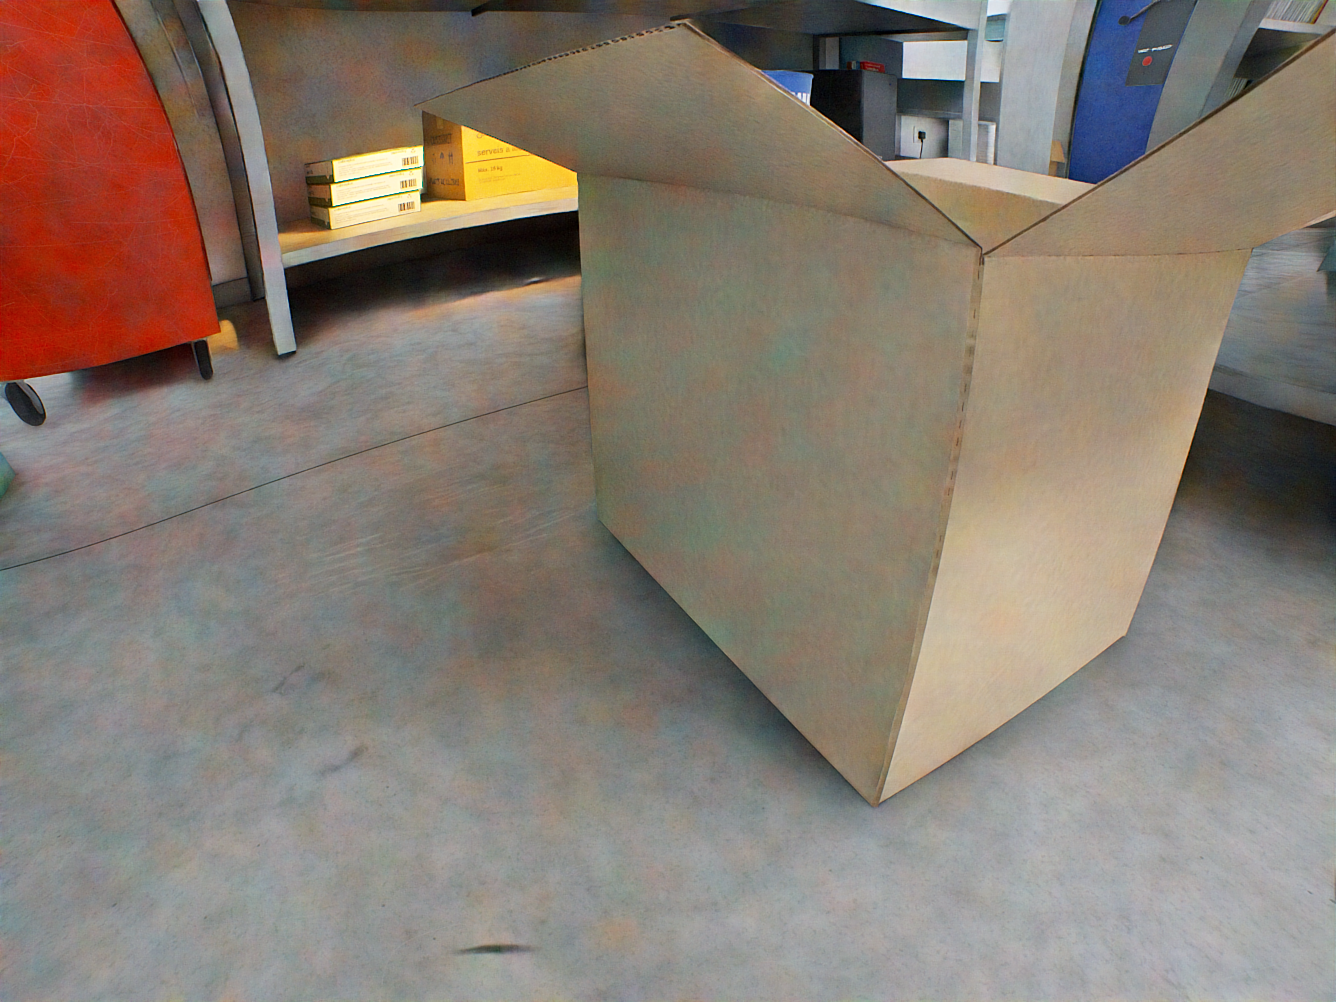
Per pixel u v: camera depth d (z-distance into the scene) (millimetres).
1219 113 165
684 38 169
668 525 576
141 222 958
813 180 272
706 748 472
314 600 608
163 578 634
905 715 381
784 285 367
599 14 1971
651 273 487
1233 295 389
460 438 888
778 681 488
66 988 315
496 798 435
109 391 1179
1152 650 527
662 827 418
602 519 706
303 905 354
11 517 751
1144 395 375
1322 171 256
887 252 296
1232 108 165
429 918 356
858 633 394
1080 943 326
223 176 1596
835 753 446
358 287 1738
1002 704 451
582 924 359
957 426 293
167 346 1060
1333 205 328
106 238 941
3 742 450
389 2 1491
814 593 422
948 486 308
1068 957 321
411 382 1072
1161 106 564
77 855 373
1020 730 469
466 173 1540
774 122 217
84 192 906
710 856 399
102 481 833
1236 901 340
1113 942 325
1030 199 509
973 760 450
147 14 1395
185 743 453
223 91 1470
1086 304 303
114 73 877
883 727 394
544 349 1177
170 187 961
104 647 541
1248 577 607
